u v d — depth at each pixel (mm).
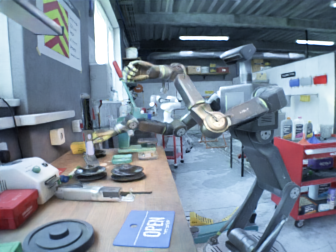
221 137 6866
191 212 2101
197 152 5037
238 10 5560
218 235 1379
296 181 1772
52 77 1134
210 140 6446
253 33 7674
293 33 7429
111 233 453
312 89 4239
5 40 821
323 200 2047
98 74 2115
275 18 5822
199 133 7888
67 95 1360
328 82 3783
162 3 5048
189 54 7719
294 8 5270
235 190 2807
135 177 775
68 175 809
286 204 1144
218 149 5249
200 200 2578
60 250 360
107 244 413
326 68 3795
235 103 1113
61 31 486
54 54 1156
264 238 1128
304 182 1724
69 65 1402
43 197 581
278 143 2045
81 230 429
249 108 862
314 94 4092
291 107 5019
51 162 1071
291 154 1839
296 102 4812
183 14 5575
